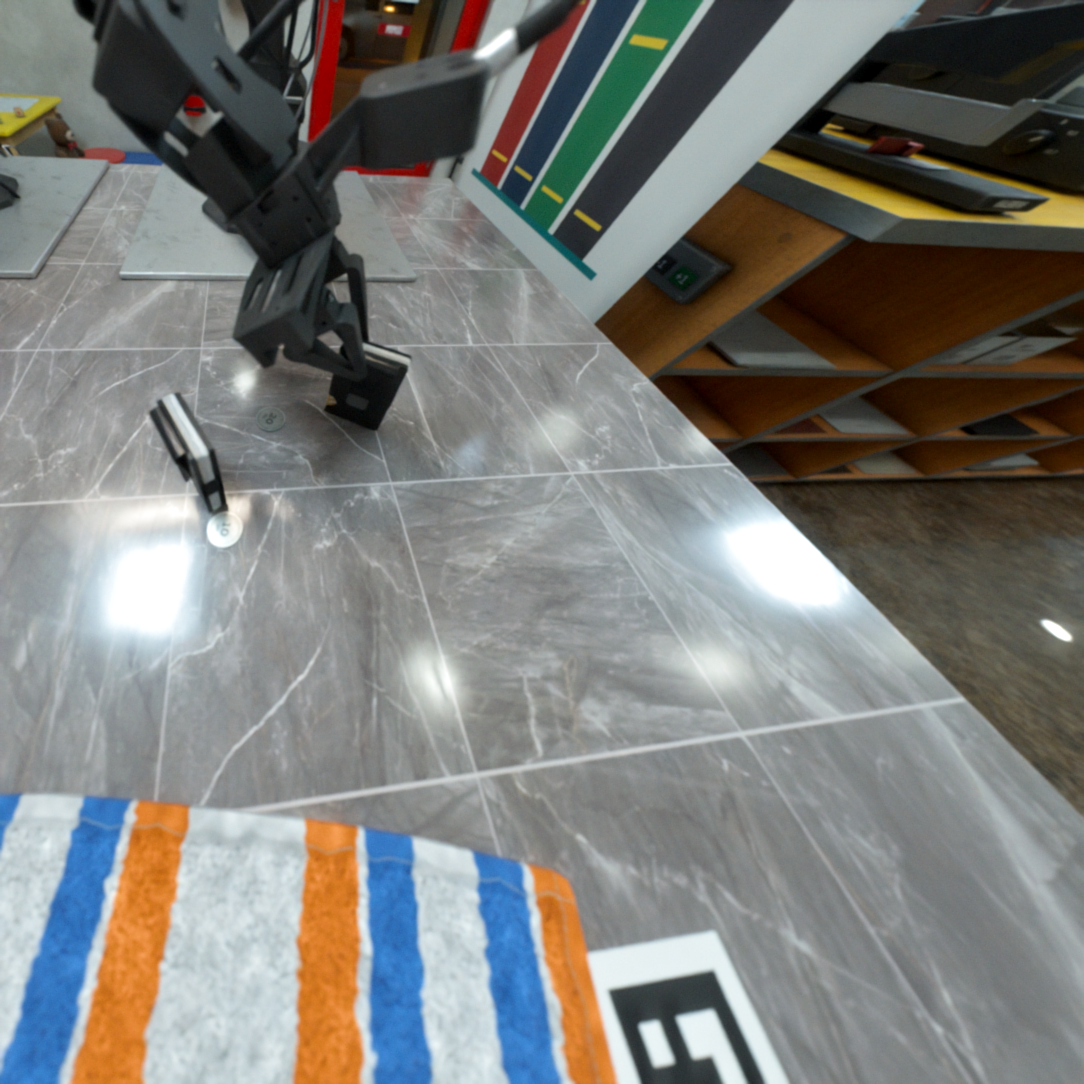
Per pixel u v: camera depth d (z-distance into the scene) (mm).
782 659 220
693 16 410
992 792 187
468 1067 128
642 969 145
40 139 2248
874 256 686
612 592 238
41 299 395
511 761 182
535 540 258
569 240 578
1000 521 1185
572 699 200
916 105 443
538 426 327
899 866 168
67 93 2074
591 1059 130
